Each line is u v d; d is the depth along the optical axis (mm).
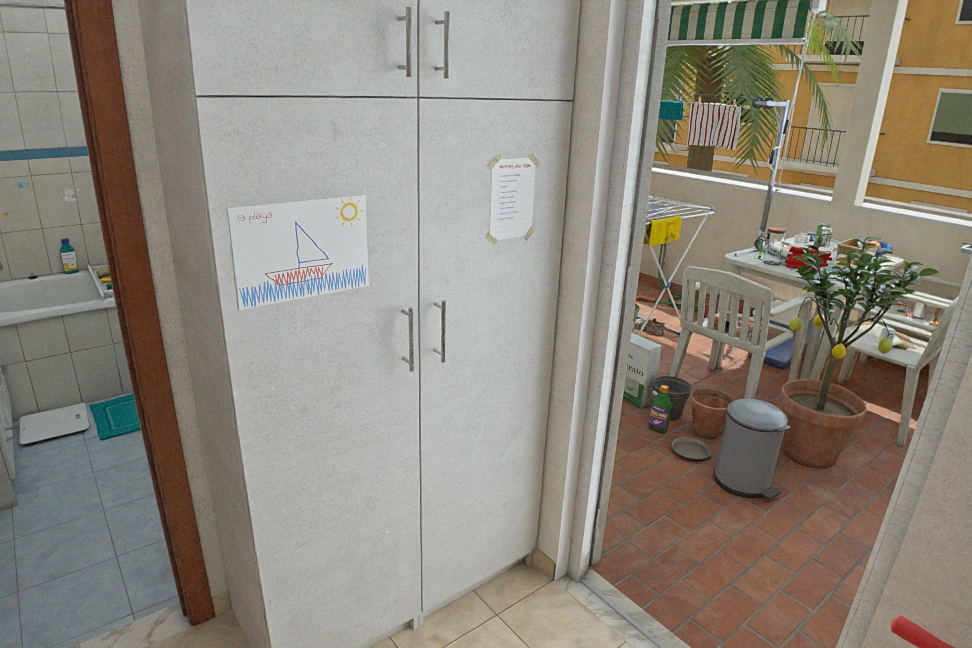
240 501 1439
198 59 1039
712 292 3119
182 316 1558
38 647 1767
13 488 2466
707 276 3104
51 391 3031
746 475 2570
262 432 1343
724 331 3160
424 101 1342
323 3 1141
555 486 2027
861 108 3834
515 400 1843
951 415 1061
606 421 1939
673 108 4792
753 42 4311
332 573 1599
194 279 1347
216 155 1108
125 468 2641
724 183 4712
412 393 1581
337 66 1197
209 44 1042
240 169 1143
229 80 1081
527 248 1678
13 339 2856
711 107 4536
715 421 2985
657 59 1580
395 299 1457
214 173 1116
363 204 1326
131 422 2988
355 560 1636
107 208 1400
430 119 1365
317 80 1181
